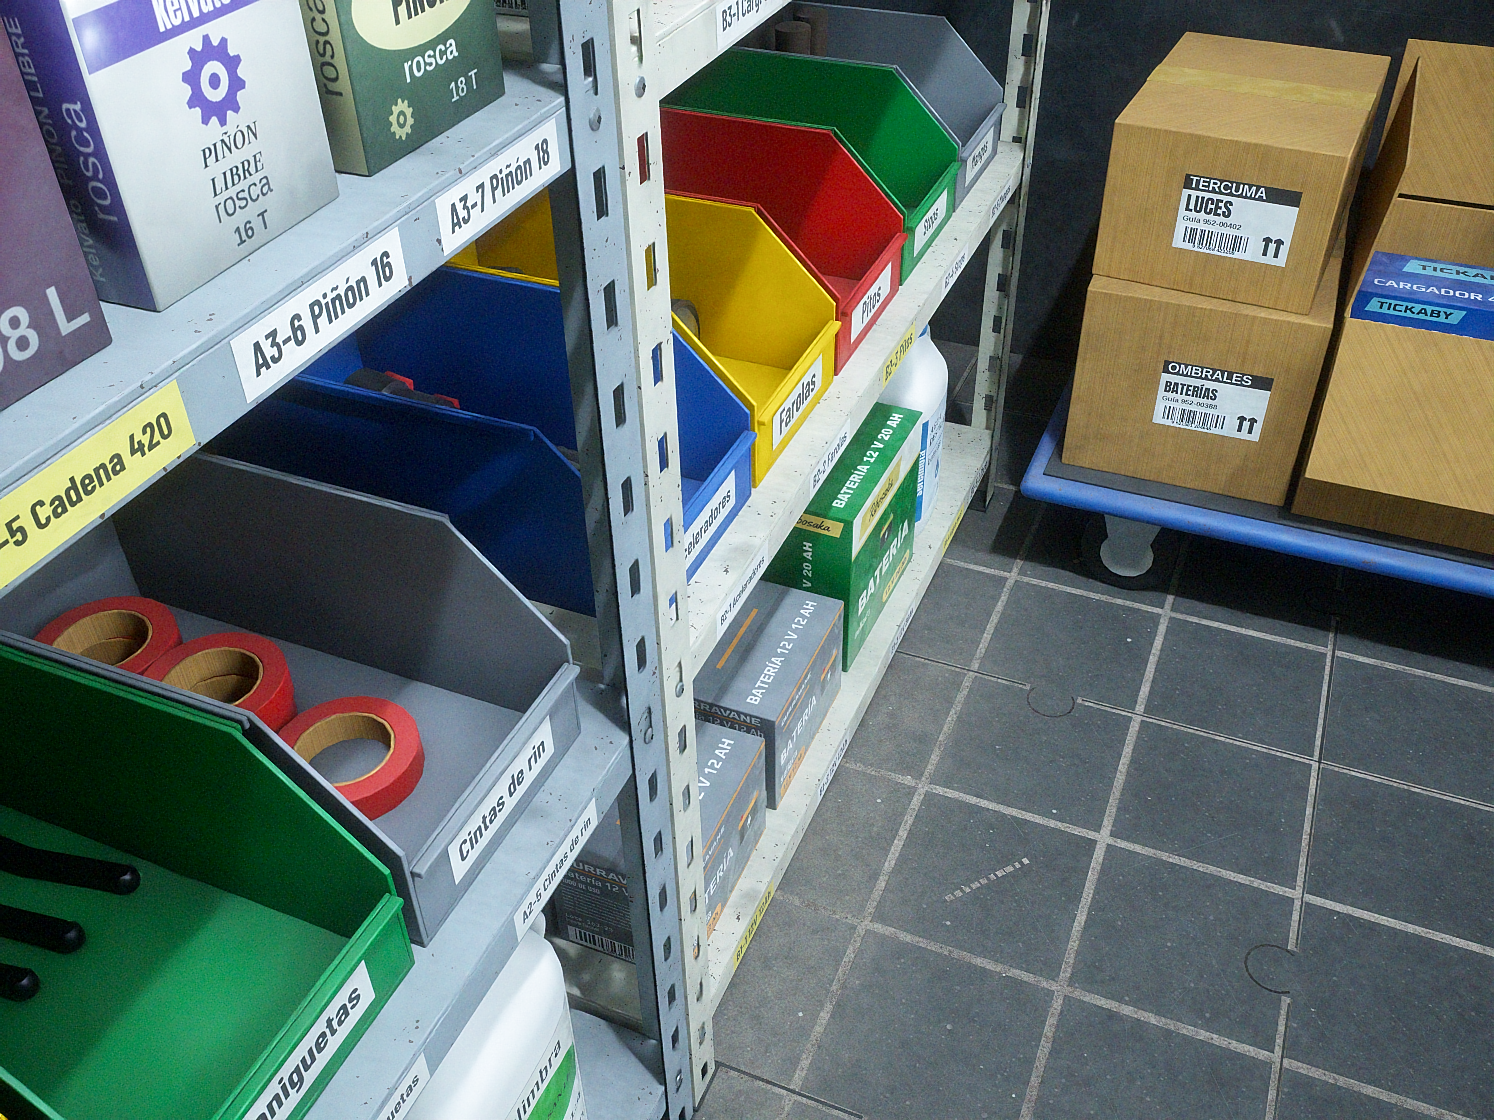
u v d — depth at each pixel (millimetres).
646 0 545
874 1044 1051
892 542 1288
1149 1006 1073
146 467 356
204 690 727
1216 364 1277
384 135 450
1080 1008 1072
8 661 590
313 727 697
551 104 502
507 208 489
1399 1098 1009
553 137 507
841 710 1212
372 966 574
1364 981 1087
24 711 612
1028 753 1289
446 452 762
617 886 952
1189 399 1308
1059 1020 1064
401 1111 574
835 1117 1004
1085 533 1454
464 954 612
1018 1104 1009
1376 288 1364
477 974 613
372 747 709
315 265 400
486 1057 719
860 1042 1052
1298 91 1259
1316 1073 1026
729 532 858
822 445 934
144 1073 564
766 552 863
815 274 963
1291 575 1492
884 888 1168
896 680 1372
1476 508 1201
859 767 1281
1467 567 1264
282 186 411
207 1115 549
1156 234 1251
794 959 1113
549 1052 778
